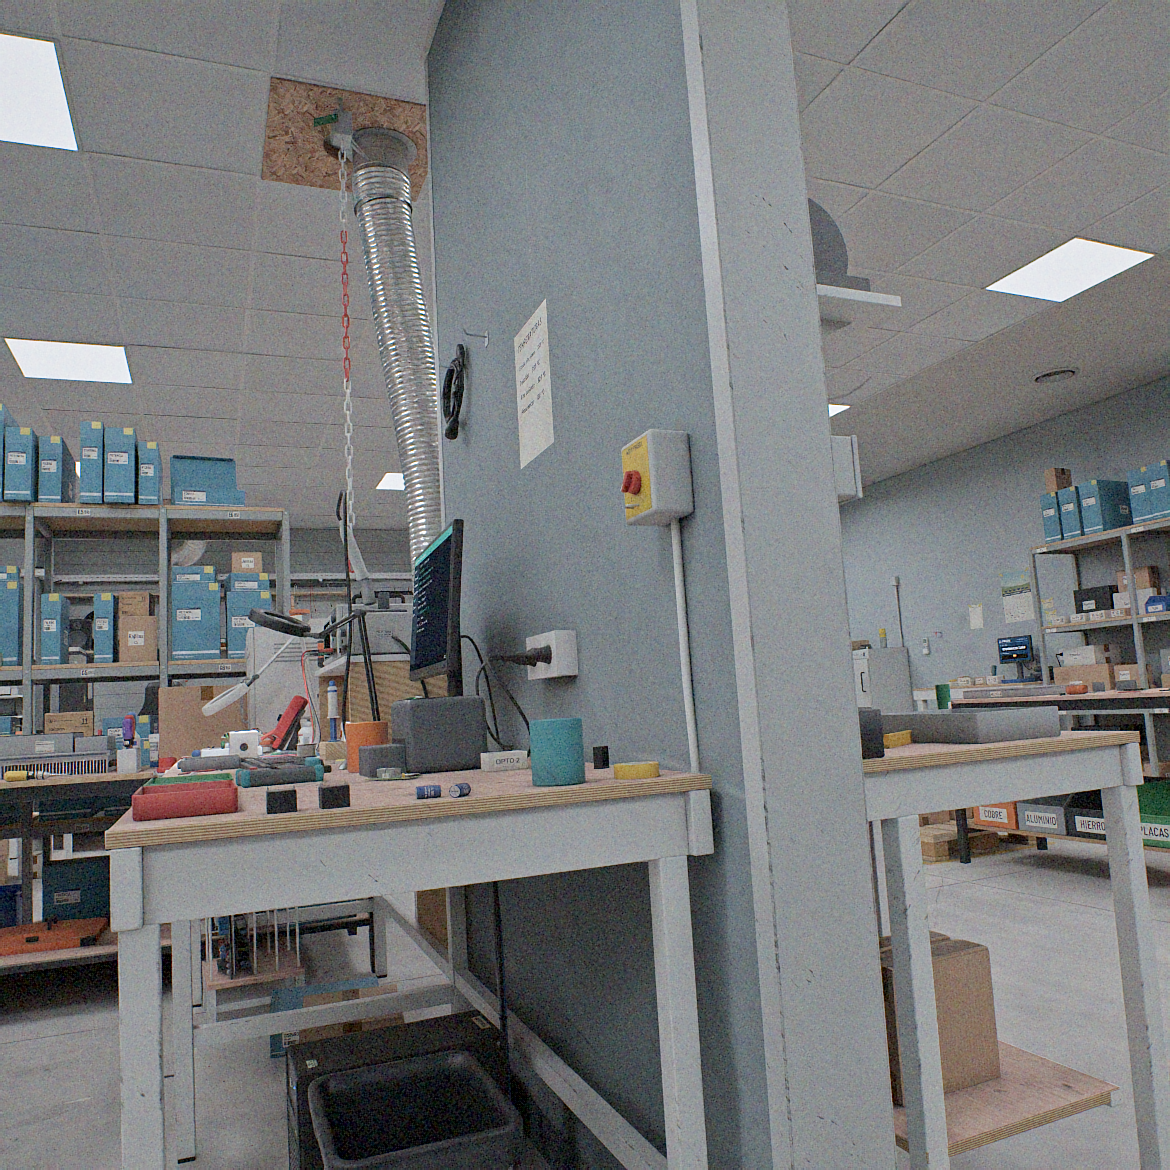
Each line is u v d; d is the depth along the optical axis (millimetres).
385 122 3128
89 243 3799
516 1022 1830
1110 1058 2200
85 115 2994
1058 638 7249
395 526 10015
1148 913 1472
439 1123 1435
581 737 1204
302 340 4938
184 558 8648
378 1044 1638
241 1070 2479
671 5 1327
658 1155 1254
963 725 1483
